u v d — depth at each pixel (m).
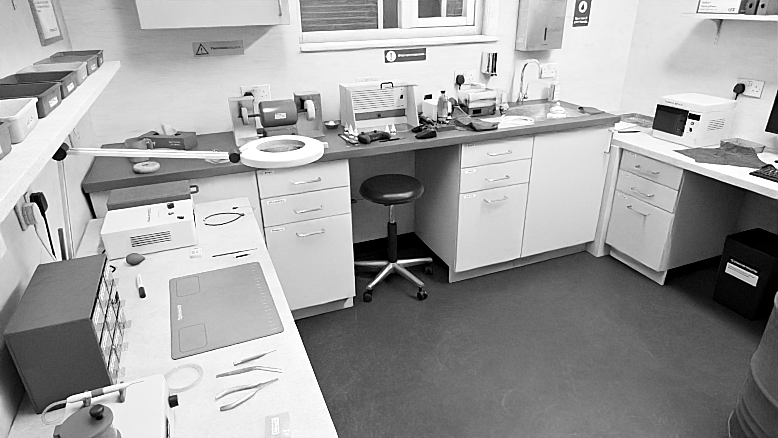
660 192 2.643
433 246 2.994
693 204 2.633
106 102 2.305
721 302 2.622
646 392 2.062
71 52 1.618
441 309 2.626
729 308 2.586
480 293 2.761
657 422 1.918
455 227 2.677
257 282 1.459
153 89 2.358
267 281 1.470
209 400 1.038
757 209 2.749
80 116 0.971
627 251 2.927
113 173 1.968
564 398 2.038
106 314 1.175
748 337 2.379
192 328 1.260
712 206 2.703
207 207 1.995
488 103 2.782
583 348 2.323
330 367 2.228
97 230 1.811
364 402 2.034
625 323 2.493
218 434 0.957
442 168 2.701
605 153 2.851
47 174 1.512
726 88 2.793
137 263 1.568
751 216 2.786
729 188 2.698
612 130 2.802
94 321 1.072
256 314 1.312
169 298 1.394
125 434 0.855
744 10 2.511
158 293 1.418
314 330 2.476
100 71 1.467
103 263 1.170
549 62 3.148
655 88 3.218
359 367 2.225
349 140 2.317
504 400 2.033
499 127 2.553
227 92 2.489
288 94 2.607
